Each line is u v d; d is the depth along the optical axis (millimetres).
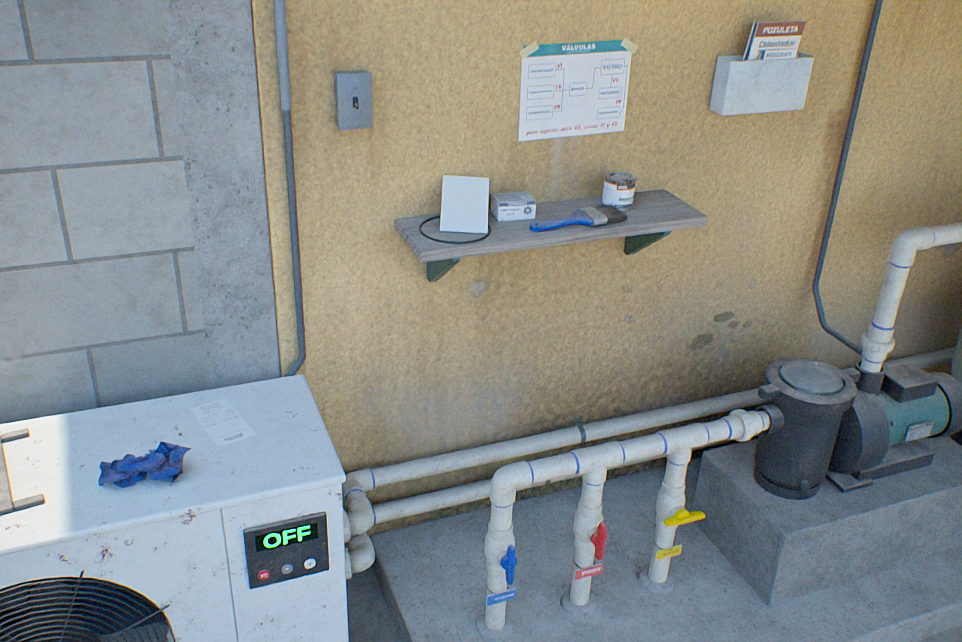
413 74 1925
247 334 2057
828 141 2455
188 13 1704
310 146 1912
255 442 1824
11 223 1755
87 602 2081
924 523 2400
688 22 2122
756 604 2306
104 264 1860
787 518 2239
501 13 1938
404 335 2220
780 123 2363
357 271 2090
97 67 1687
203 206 1883
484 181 2059
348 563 2184
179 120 1787
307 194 1958
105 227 1827
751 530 2316
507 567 2031
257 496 1688
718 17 2146
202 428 1858
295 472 1746
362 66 1876
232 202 1903
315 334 2124
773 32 2153
